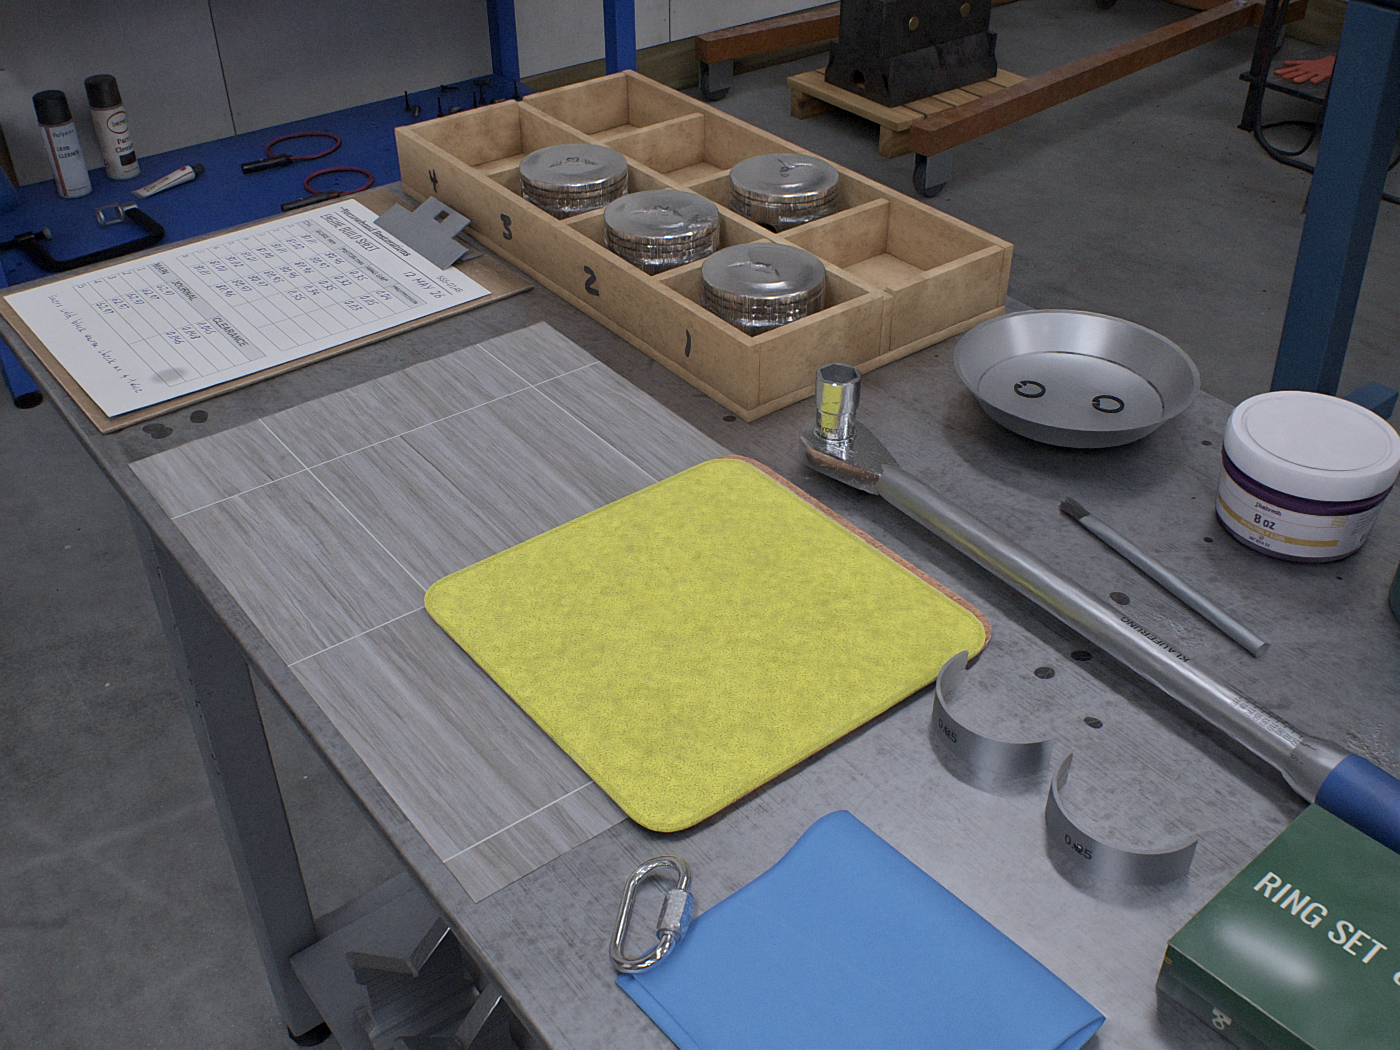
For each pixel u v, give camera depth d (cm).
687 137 119.0
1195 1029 54.4
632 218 98.2
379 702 69.1
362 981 129.8
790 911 58.6
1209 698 66.1
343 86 331.8
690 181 107.7
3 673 201.7
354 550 78.9
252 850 133.8
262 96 321.1
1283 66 363.9
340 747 66.7
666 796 63.2
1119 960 57.0
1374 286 296.5
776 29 382.1
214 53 310.0
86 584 217.9
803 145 360.4
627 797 63.2
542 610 73.6
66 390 92.6
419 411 90.6
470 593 74.8
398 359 96.2
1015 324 93.5
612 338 98.4
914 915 57.0
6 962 162.3
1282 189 337.0
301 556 78.5
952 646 71.3
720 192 109.1
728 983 55.9
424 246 108.5
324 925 149.1
